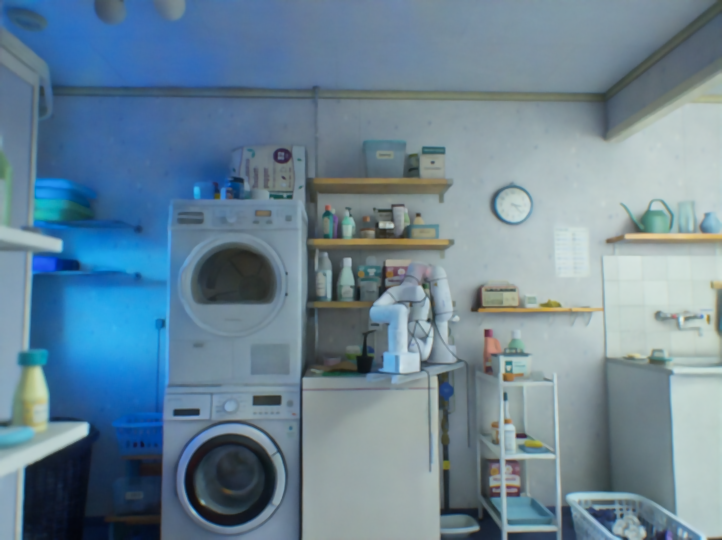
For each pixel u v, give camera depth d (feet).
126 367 9.505
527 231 10.004
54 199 8.758
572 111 10.218
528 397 9.771
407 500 7.353
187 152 9.841
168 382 7.457
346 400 7.420
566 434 9.750
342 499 7.317
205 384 7.514
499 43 8.284
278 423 7.453
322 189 9.551
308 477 7.320
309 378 7.423
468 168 10.046
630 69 9.213
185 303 7.483
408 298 7.776
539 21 7.654
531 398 9.772
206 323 7.507
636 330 9.924
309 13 7.414
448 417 9.681
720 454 7.927
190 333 7.520
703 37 7.527
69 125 9.786
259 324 7.507
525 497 9.074
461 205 9.987
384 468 7.373
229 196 7.803
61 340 9.492
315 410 7.392
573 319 9.902
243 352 7.527
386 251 9.861
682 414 7.948
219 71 9.203
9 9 7.266
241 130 9.915
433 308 8.365
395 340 7.178
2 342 4.746
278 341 7.559
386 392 7.452
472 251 9.930
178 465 7.290
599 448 9.756
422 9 7.331
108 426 9.415
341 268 9.536
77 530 7.751
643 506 8.314
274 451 7.323
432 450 7.301
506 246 9.965
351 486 7.335
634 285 9.987
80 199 9.218
